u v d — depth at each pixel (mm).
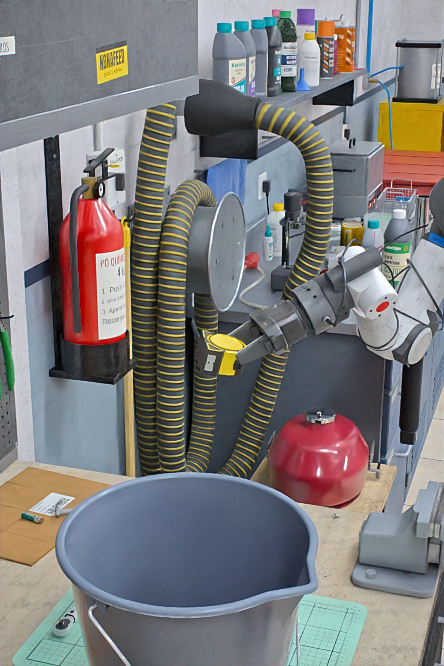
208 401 2943
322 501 2568
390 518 1679
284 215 3454
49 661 1437
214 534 1377
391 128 5251
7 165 1929
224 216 2547
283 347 1717
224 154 2930
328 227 2633
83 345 2120
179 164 2807
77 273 2058
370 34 5137
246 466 2818
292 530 1287
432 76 5238
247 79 2890
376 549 1639
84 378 2158
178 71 1607
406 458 3413
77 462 2369
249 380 2968
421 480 3903
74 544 1259
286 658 1226
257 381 2820
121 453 2621
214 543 1380
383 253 3046
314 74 3475
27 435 2119
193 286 2570
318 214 2605
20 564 1681
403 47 5205
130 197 2505
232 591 1386
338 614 1546
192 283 2560
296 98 3142
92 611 1155
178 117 2762
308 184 2594
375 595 1600
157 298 2525
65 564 1166
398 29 6112
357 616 1542
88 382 2382
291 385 2932
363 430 2906
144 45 1468
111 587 1345
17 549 1717
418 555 1619
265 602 1126
